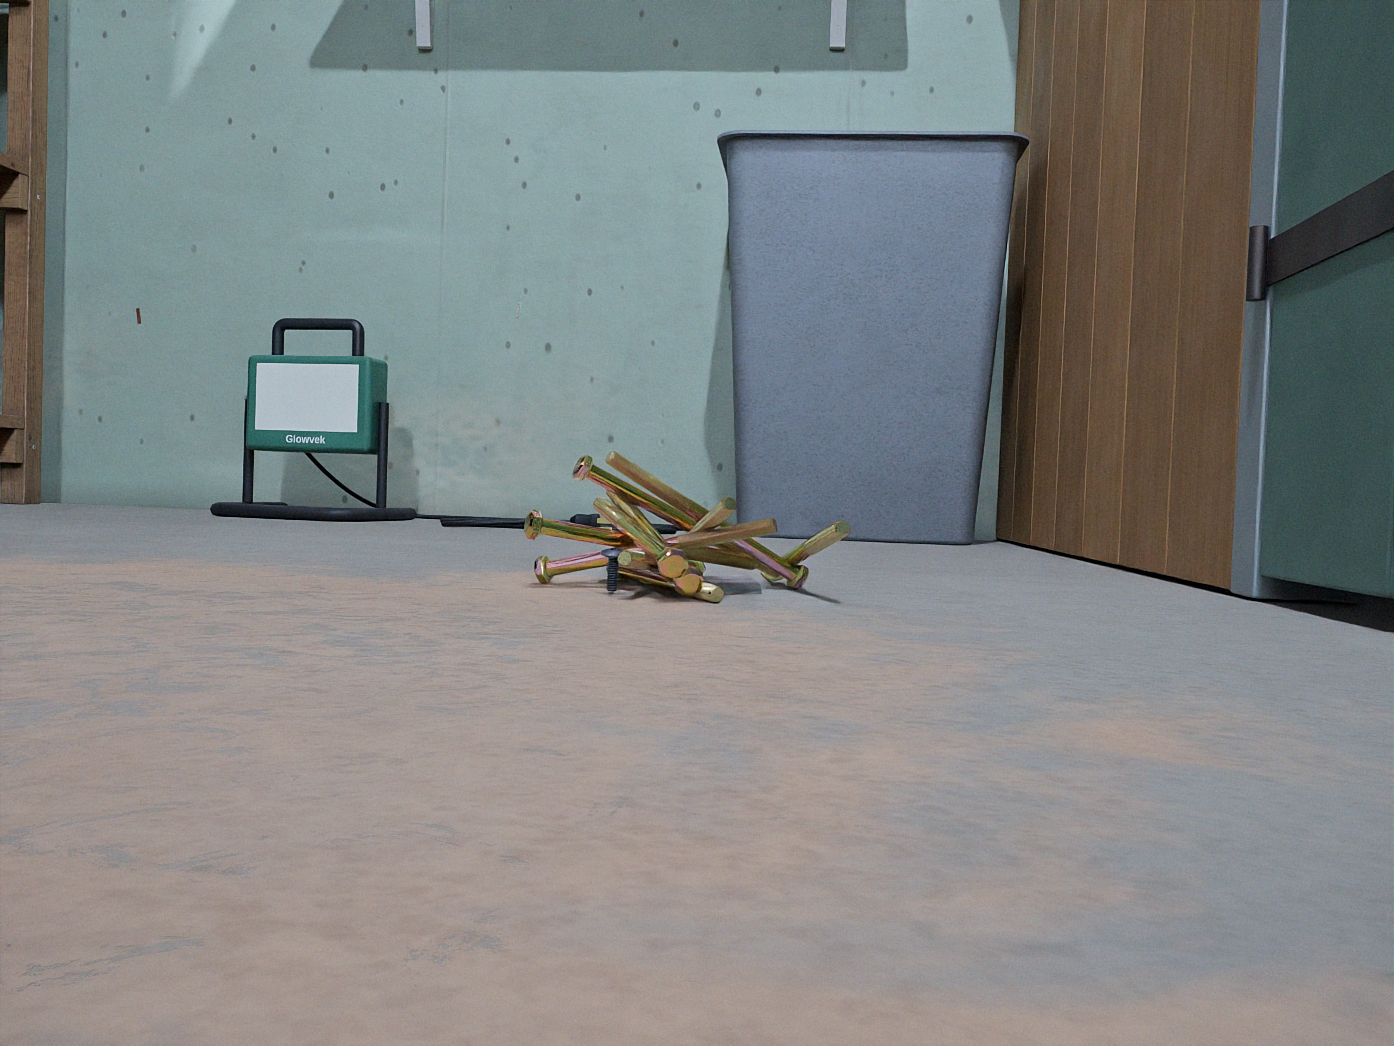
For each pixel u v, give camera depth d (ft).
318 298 5.873
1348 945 0.479
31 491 5.692
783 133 4.647
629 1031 0.379
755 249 4.733
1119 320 3.429
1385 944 0.482
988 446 5.572
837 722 0.912
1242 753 0.852
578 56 5.715
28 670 1.015
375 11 5.807
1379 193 1.850
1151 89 3.191
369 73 5.818
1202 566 2.619
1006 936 0.474
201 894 0.489
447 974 0.418
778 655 1.283
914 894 0.520
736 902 0.502
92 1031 0.366
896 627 1.609
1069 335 4.105
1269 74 2.341
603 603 1.796
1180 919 0.502
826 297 4.721
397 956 0.432
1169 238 2.968
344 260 5.855
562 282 5.751
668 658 1.228
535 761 0.746
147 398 5.974
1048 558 3.892
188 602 1.598
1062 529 4.092
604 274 5.730
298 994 0.397
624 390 5.735
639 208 5.705
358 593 1.812
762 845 0.585
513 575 2.293
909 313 4.695
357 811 0.619
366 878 0.515
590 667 1.147
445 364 5.819
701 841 0.588
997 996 0.416
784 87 5.622
